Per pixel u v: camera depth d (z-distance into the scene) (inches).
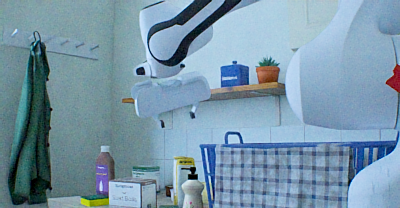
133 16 86.31
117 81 88.41
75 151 80.85
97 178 62.81
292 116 59.74
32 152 65.04
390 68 14.59
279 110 61.05
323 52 16.09
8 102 69.31
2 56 68.55
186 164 51.62
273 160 36.89
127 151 84.64
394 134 48.80
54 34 78.00
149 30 32.85
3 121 68.27
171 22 31.17
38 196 69.03
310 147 34.47
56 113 77.76
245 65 66.00
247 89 55.13
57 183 76.75
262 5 64.37
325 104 15.87
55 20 78.22
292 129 59.21
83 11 83.95
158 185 70.07
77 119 81.77
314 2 44.70
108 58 89.13
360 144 31.59
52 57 77.51
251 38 65.50
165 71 37.37
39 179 68.79
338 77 15.35
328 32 16.84
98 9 87.25
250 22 65.79
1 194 66.69
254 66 64.82
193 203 43.34
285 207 35.40
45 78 71.20
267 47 63.36
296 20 46.32
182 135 73.87
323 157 33.59
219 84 69.36
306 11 45.35
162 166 76.85
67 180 78.72
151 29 32.45
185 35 31.11
